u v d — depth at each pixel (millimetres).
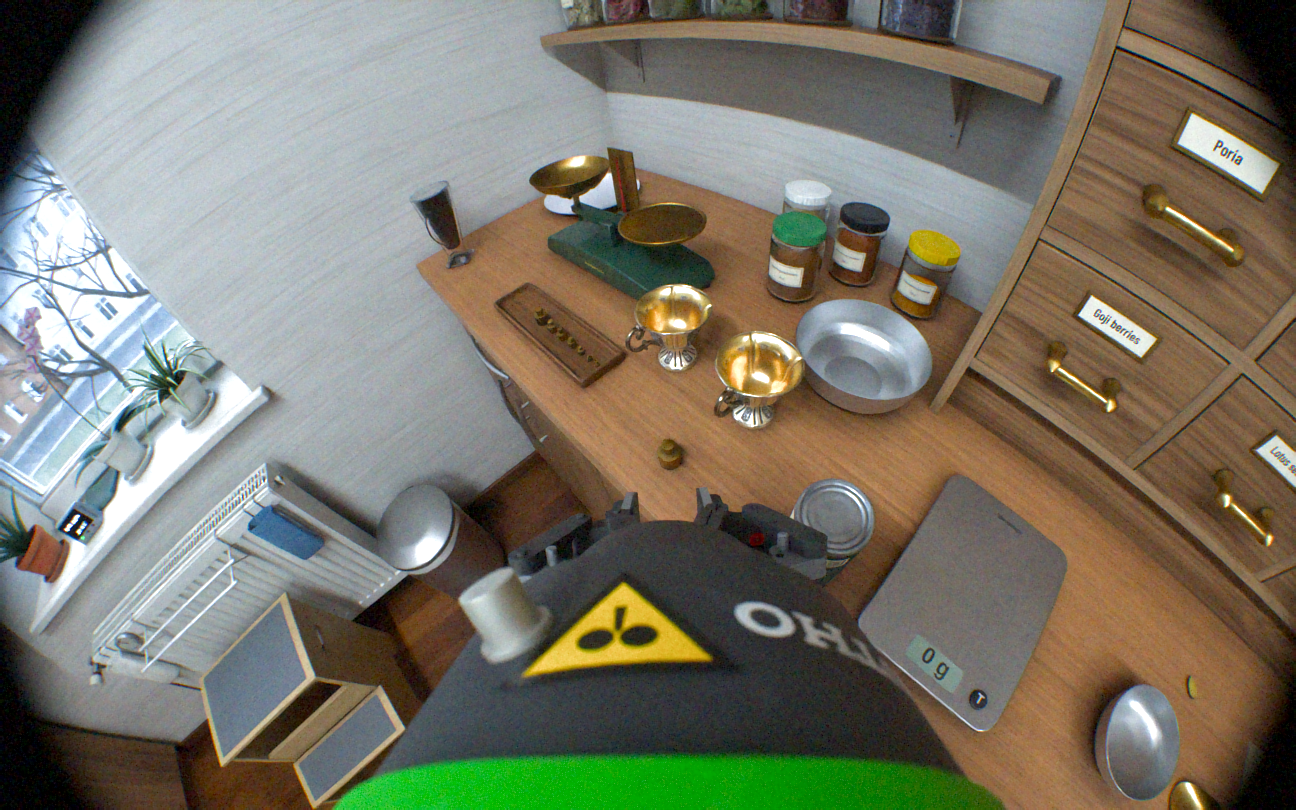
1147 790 158
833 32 350
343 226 685
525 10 645
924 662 293
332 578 968
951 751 255
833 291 616
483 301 698
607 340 573
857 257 571
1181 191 144
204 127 394
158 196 391
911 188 549
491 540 1268
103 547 492
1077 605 299
